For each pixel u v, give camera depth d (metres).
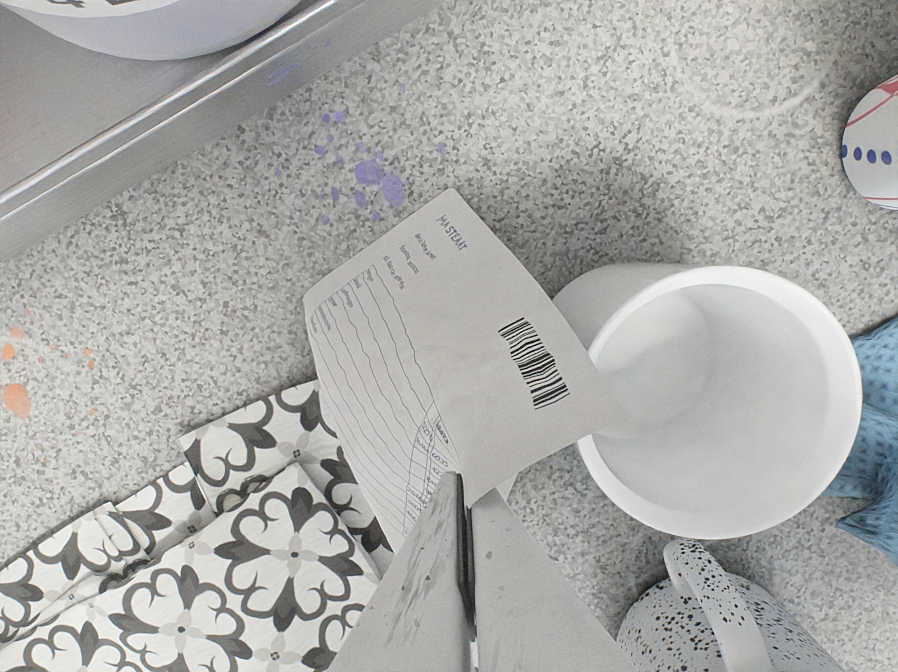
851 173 0.243
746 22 0.240
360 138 0.250
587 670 0.095
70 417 0.270
